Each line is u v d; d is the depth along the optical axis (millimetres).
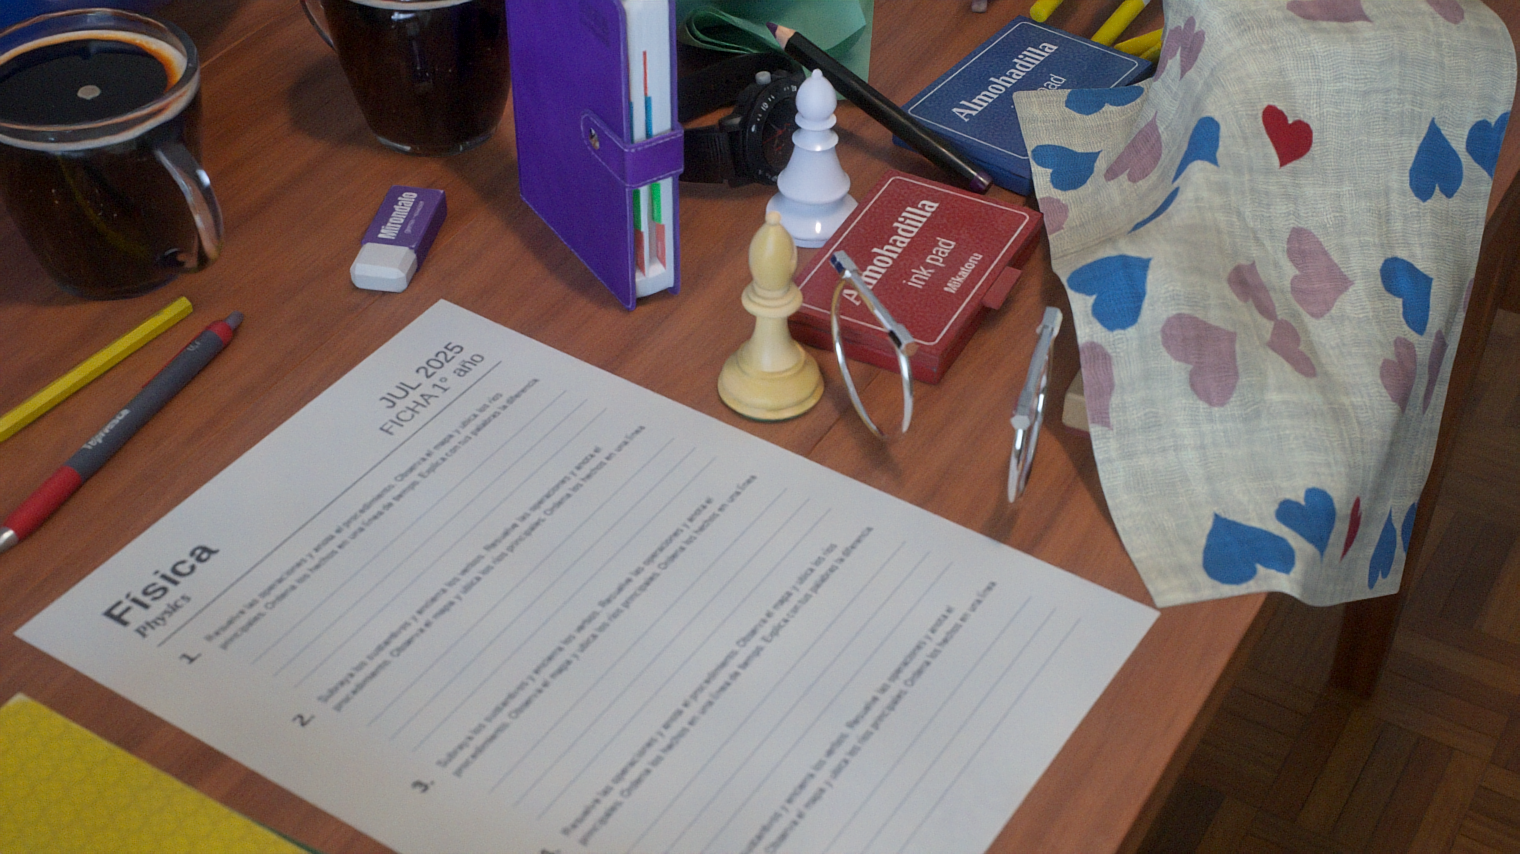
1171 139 838
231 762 665
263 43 977
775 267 753
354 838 644
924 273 828
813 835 646
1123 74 935
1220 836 1607
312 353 814
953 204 862
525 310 834
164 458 769
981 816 651
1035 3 964
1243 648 718
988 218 855
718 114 937
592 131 797
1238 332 764
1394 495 849
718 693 687
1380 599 1644
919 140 891
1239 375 758
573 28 786
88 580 723
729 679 692
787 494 757
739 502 754
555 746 670
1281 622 1771
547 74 821
